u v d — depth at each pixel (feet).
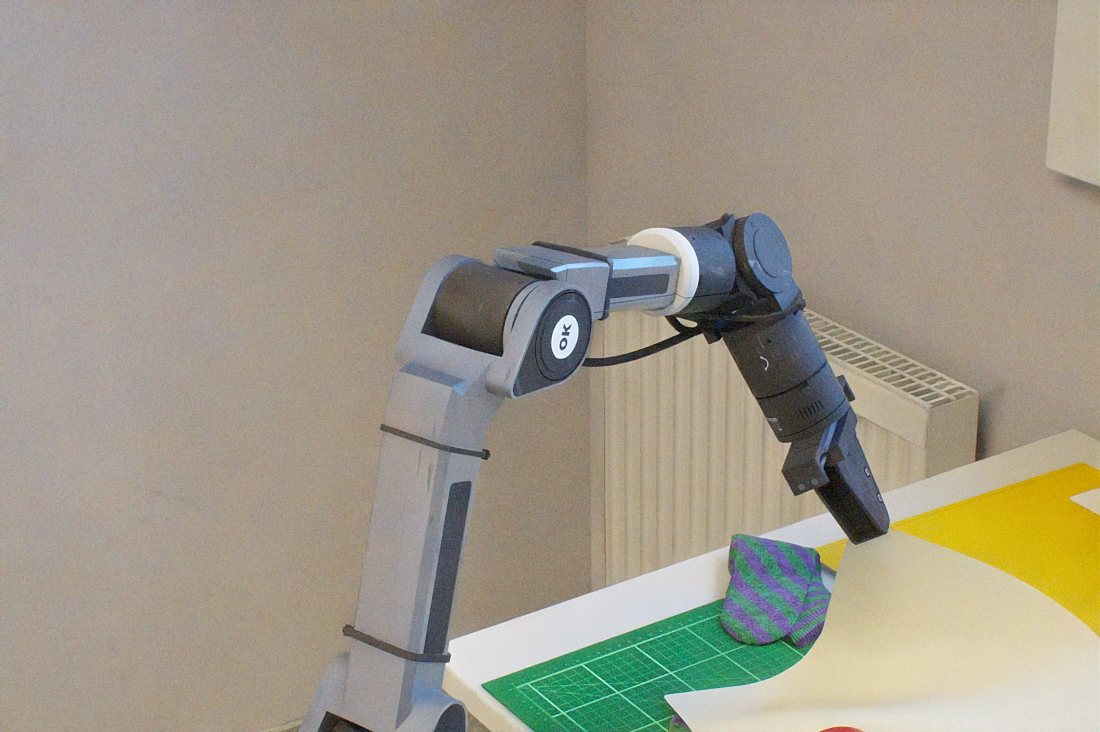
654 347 4.894
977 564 5.058
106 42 7.665
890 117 7.313
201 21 7.839
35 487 8.083
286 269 8.372
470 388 4.123
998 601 5.071
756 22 7.816
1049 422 6.994
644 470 8.542
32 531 8.136
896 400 7.102
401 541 4.179
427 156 8.559
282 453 8.638
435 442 4.111
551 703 5.392
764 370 4.912
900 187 7.352
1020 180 6.853
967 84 6.958
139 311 8.082
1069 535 6.129
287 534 8.778
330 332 8.577
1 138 7.567
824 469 5.056
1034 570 5.947
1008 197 6.917
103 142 7.783
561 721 5.317
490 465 9.240
